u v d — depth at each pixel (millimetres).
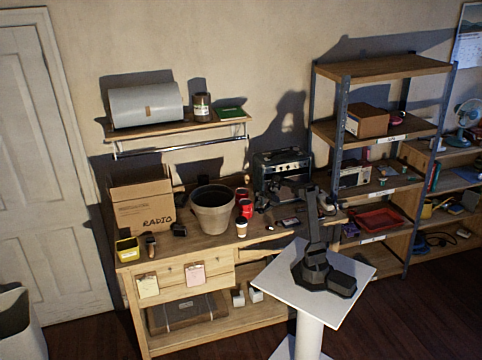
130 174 2097
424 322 2569
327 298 1639
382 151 2786
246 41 2132
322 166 2696
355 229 2629
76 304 2665
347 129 2308
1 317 2358
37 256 2402
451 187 2773
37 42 1853
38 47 1864
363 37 2319
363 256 3015
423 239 3082
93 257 2521
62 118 2050
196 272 2050
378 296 2788
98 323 2691
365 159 2489
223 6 2012
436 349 2387
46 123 2041
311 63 2304
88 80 1998
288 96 2364
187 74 2127
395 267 2889
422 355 2355
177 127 2023
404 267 2859
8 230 2267
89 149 2172
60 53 1902
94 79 2004
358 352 2394
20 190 2180
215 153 2410
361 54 2365
